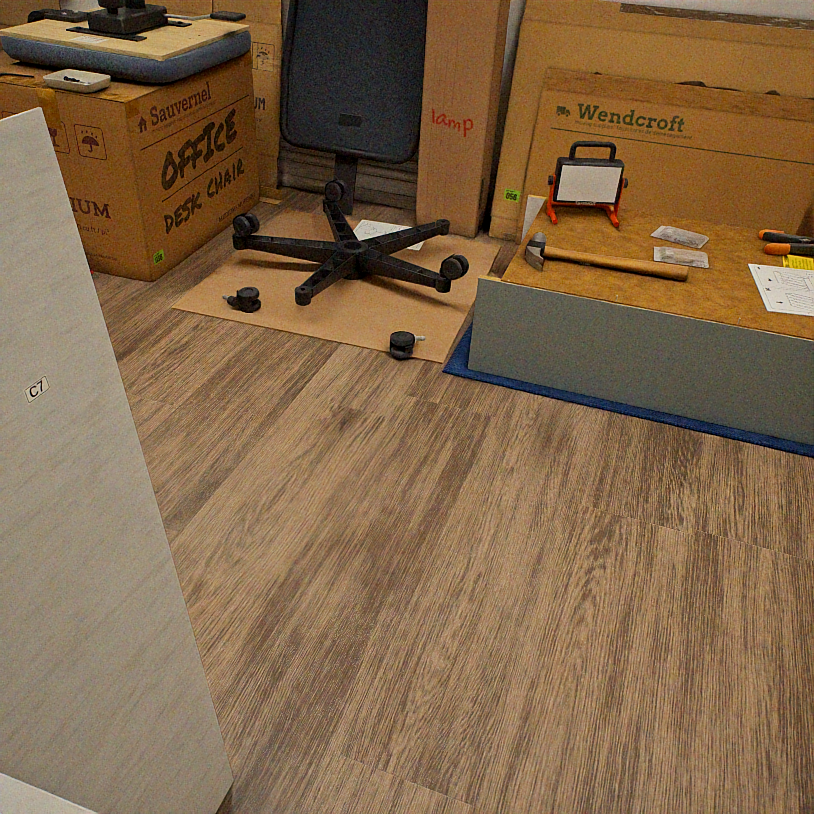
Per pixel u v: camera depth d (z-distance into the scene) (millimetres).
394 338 1708
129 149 1771
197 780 866
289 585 1197
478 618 1163
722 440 1548
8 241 516
